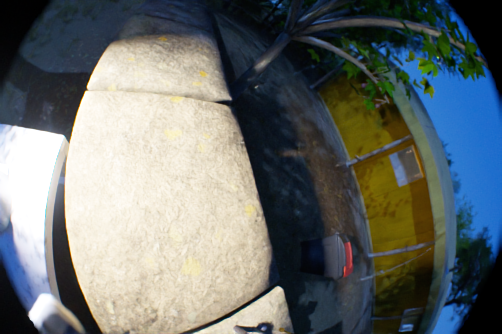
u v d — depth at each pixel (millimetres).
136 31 310
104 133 215
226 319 243
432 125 2694
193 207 290
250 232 348
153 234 226
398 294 2071
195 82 401
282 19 3709
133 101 269
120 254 177
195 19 548
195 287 231
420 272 1743
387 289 2401
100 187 190
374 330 2189
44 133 143
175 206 268
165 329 160
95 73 210
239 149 416
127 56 277
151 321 154
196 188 307
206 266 260
